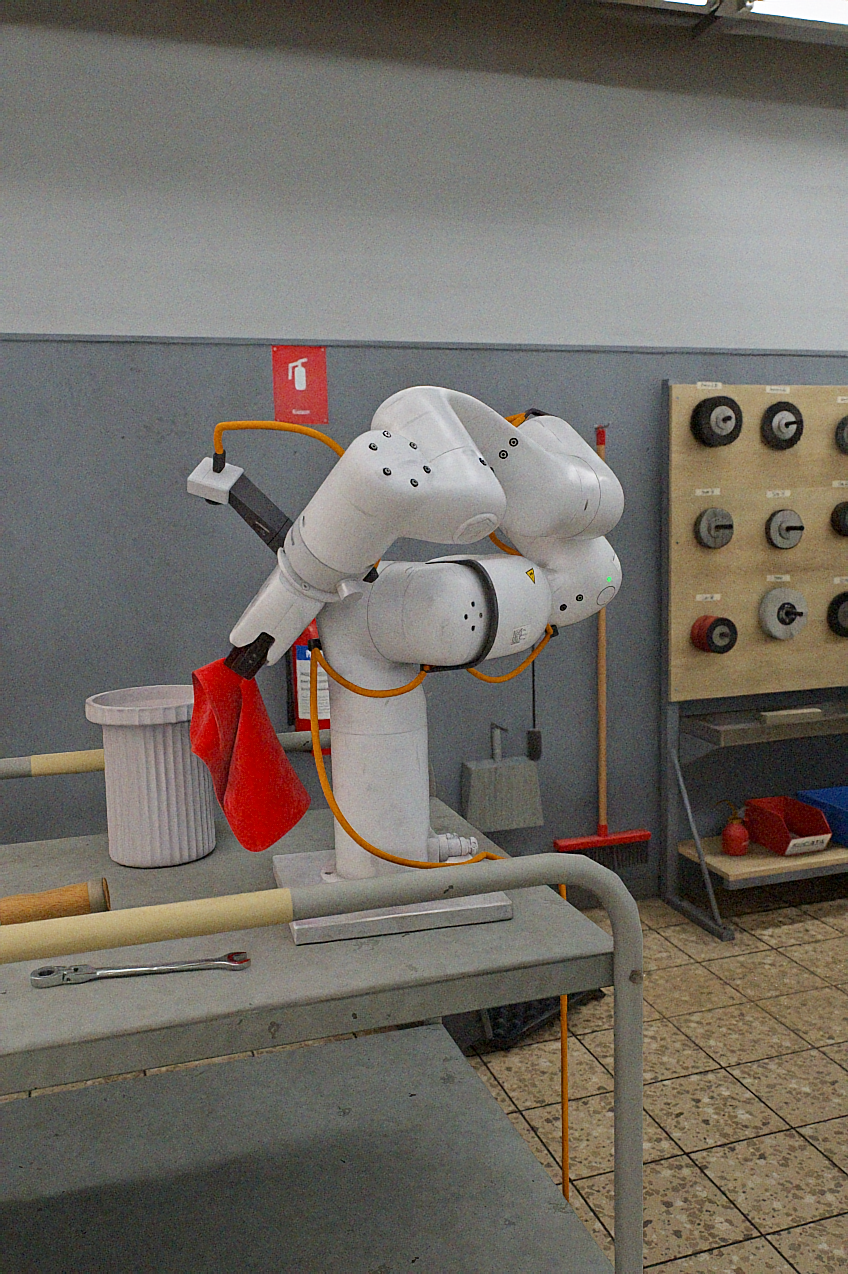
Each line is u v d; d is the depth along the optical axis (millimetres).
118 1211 1076
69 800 2847
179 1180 1123
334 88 2844
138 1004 834
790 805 3410
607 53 3065
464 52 2939
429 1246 1013
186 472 2841
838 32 3286
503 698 3200
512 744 3226
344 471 818
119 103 2687
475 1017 2392
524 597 1006
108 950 939
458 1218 1051
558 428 1101
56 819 2842
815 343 3389
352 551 851
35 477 2728
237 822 1030
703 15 3142
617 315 3169
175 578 2864
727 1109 2234
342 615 981
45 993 858
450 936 949
